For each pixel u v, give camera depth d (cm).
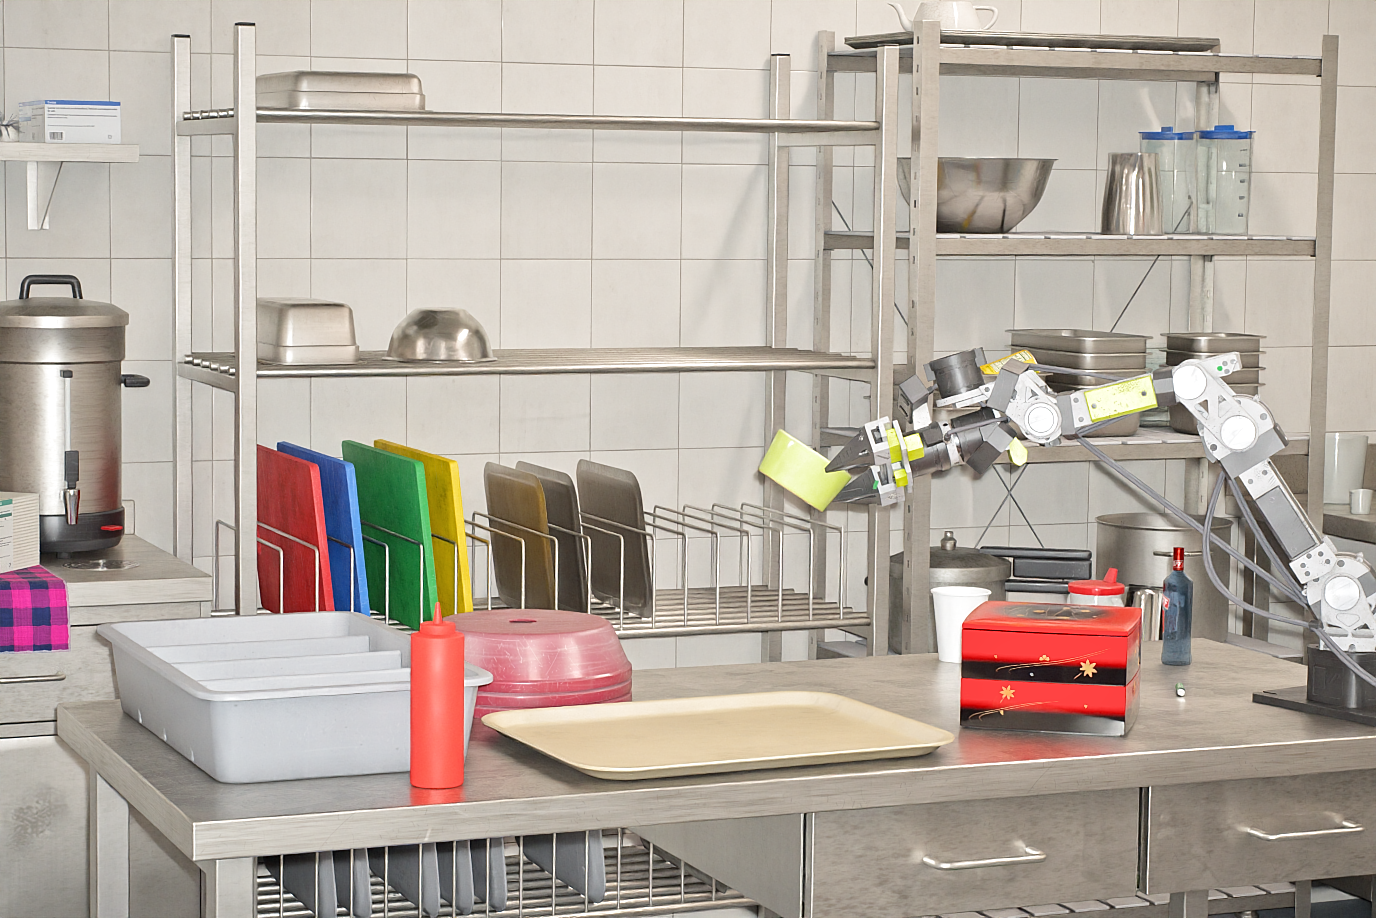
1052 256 584.5
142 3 510.3
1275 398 607.8
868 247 564.8
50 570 466.6
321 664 330.1
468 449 540.8
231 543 525.1
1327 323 558.1
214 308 520.1
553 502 516.0
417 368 485.2
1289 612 614.0
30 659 453.6
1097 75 580.8
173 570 468.3
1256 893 564.3
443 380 537.7
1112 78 582.6
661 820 304.5
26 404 476.9
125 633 346.3
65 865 458.6
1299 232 606.4
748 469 563.1
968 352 360.8
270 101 493.1
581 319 547.0
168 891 465.4
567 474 508.2
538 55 539.1
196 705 307.5
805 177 562.1
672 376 555.2
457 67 533.3
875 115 566.6
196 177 516.7
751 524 525.7
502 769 312.5
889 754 318.9
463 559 491.8
